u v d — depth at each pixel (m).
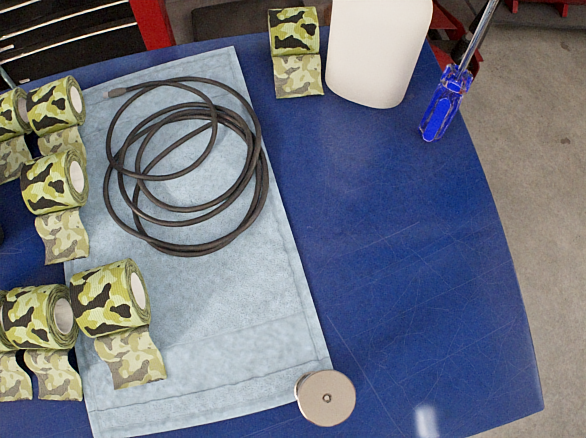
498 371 0.315
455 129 0.403
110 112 0.416
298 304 0.340
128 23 1.275
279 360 0.323
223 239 0.350
